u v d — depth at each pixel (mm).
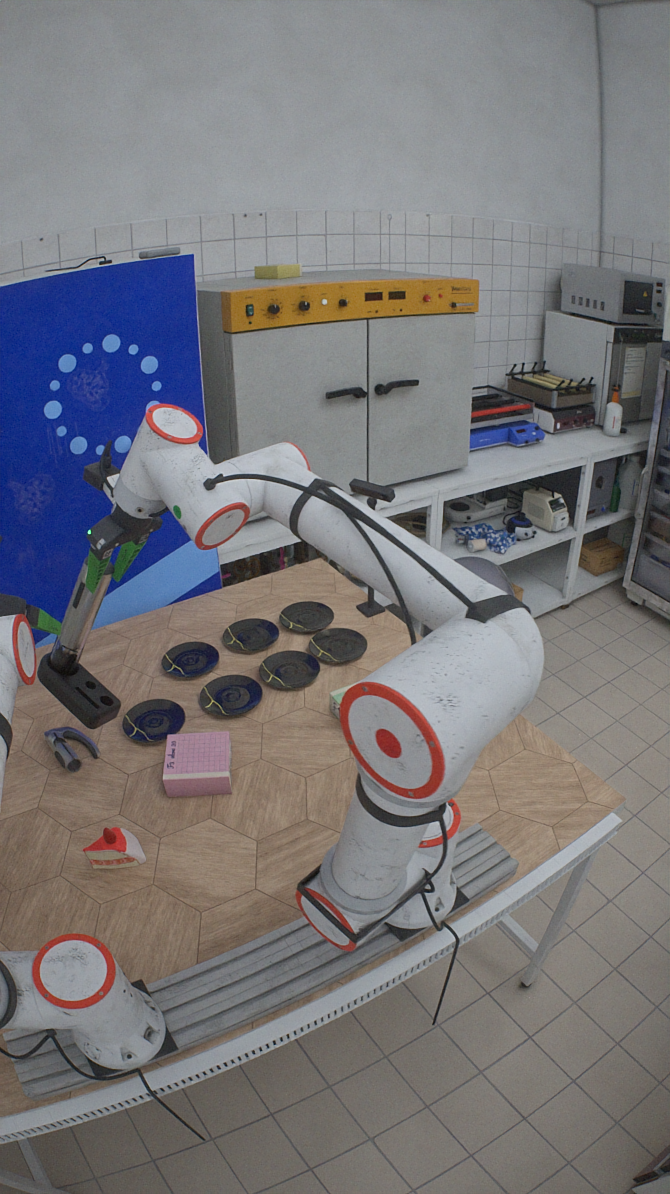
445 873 938
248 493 805
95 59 1743
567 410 3258
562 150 3069
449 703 531
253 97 2162
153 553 1951
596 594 3653
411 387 2407
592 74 2877
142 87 1913
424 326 2308
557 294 3554
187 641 1744
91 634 1772
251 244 2517
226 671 1634
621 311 3042
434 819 649
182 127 2096
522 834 1182
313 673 1606
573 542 3309
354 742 594
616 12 2511
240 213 2420
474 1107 1371
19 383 1499
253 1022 861
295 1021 867
